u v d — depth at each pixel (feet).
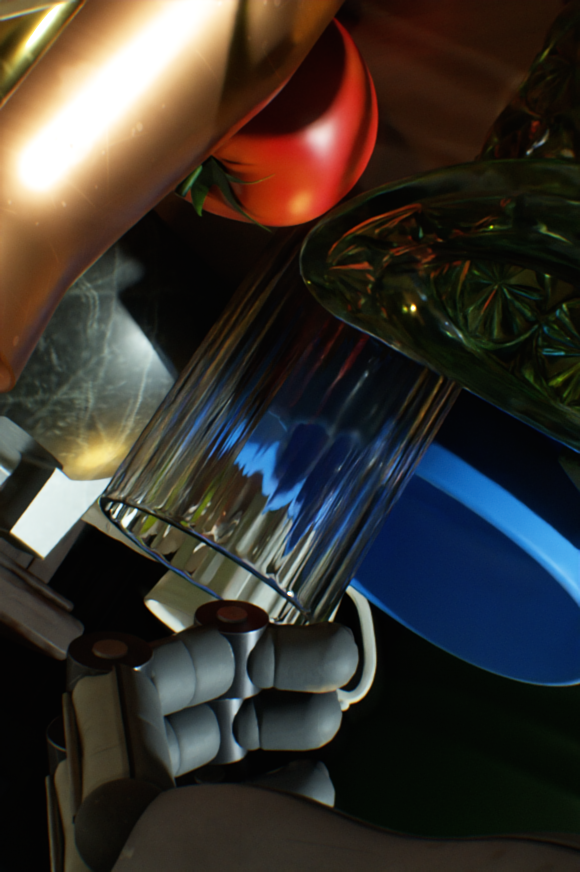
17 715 14.825
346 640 0.870
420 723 4.544
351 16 1.199
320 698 0.897
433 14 1.137
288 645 0.863
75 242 0.879
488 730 4.379
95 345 1.782
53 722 0.862
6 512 1.893
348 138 1.161
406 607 2.069
